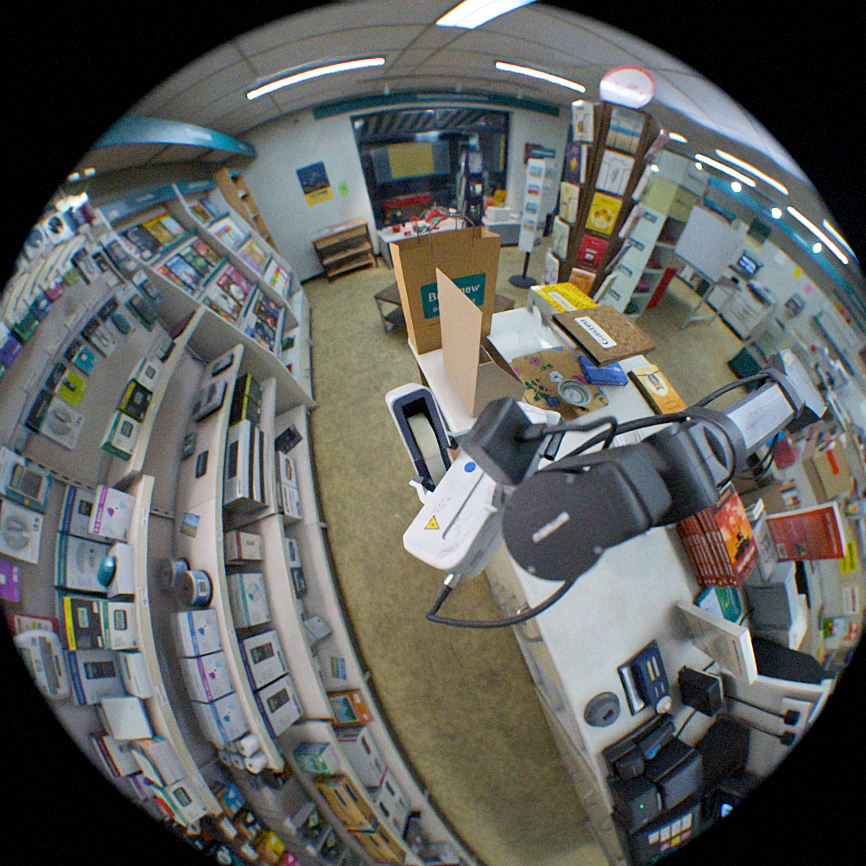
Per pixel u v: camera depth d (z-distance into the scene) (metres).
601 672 0.317
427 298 0.530
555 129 1.609
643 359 0.639
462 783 0.708
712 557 0.310
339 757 0.506
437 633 1.201
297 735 0.544
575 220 0.737
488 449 0.125
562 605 0.393
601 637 0.351
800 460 0.534
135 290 0.429
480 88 1.014
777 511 0.658
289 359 1.824
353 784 0.435
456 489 0.218
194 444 0.819
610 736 0.238
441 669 1.104
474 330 0.361
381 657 1.152
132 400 0.425
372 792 0.514
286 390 1.665
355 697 0.909
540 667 0.772
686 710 0.209
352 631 1.219
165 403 0.752
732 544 0.272
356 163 1.858
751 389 1.624
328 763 0.447
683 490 0.097
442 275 0.379
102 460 0.387
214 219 1.040
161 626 0.414
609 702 0.266
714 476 0.092
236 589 0.743
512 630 1.168
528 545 0.113
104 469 0.391
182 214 0.681
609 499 0.091
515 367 0.643
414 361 2.085
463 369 0.501
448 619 0.161
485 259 0.472
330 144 1.488
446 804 0.615
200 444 0.820
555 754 0.743
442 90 1.057
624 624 0.353
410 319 0.609
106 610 0.184
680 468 0.100
